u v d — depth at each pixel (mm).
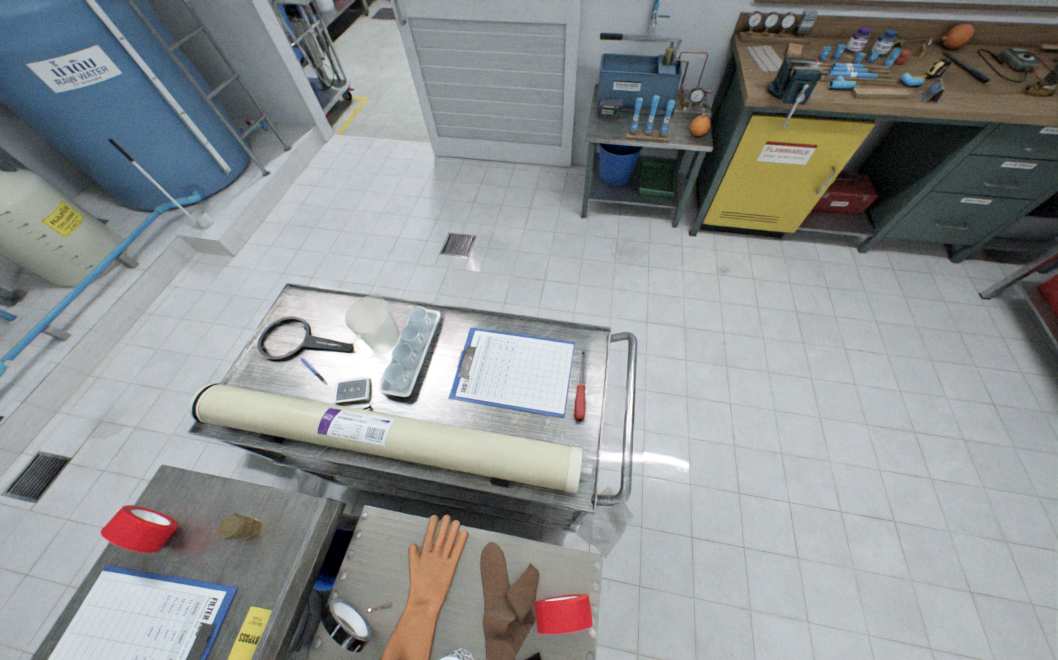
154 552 857
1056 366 1932
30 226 1912
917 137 2086
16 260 1996
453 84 2531
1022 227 2122
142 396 1983
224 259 2489
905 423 1800
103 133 2085
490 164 2951
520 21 2156
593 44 2234
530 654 798
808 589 1471
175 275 2422
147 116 2142
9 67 1782
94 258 2166
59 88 1888
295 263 2453
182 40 2122
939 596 1448
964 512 1596
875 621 1414
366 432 879
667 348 2049
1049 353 1972
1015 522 1571
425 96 2624
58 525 1665
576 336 1127
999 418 1801
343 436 883
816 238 2445
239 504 905
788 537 1565
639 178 2573
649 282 2292
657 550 1553
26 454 1837
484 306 2230
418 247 2499
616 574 1514
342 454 962
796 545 1550
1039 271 2247
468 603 847
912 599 1446
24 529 1660
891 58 1778
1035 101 1629
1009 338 2025
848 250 2383
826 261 2341
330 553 1374
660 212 2613
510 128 2724
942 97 1666
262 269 2434
